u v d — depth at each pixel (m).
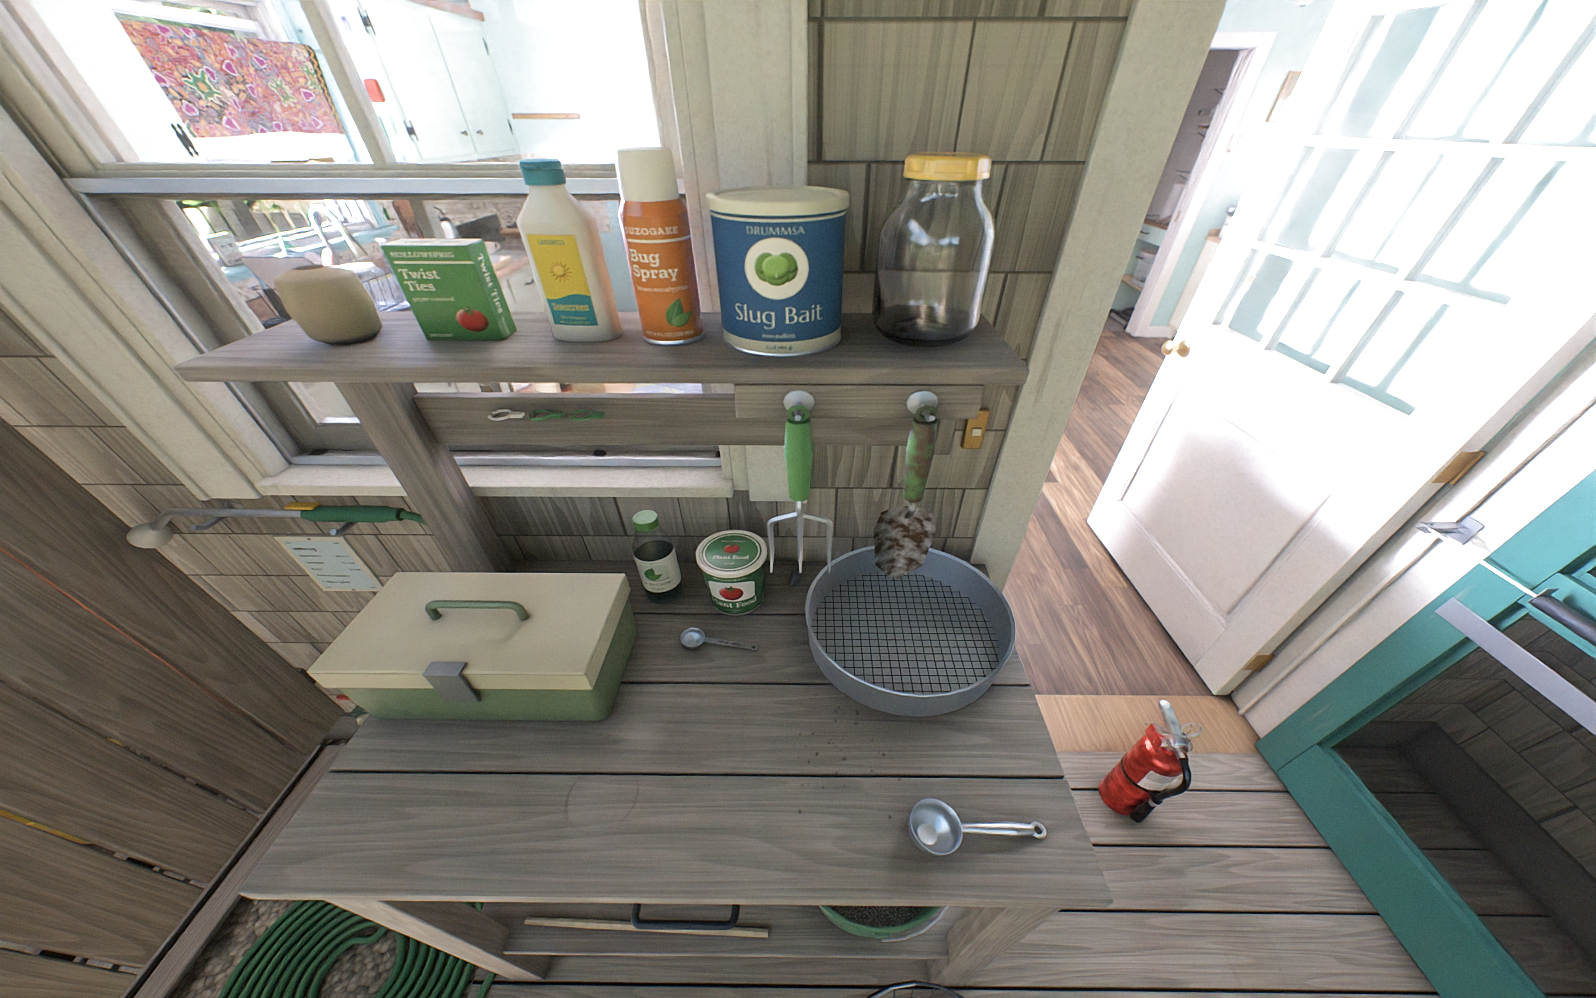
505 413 0.768
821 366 0.536
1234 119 3.472
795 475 0.570
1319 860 1.327
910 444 0.552
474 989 1.132
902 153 0.607
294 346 0.582
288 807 1.394
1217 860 1.327
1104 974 1.151
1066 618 1.964
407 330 0.625
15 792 0.842
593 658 0.699
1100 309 0.708
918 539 0.678
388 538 1.031
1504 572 1.000
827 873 0.616
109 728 0.954
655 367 0.535
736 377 0.539
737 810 0.672
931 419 0.511
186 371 0.540
